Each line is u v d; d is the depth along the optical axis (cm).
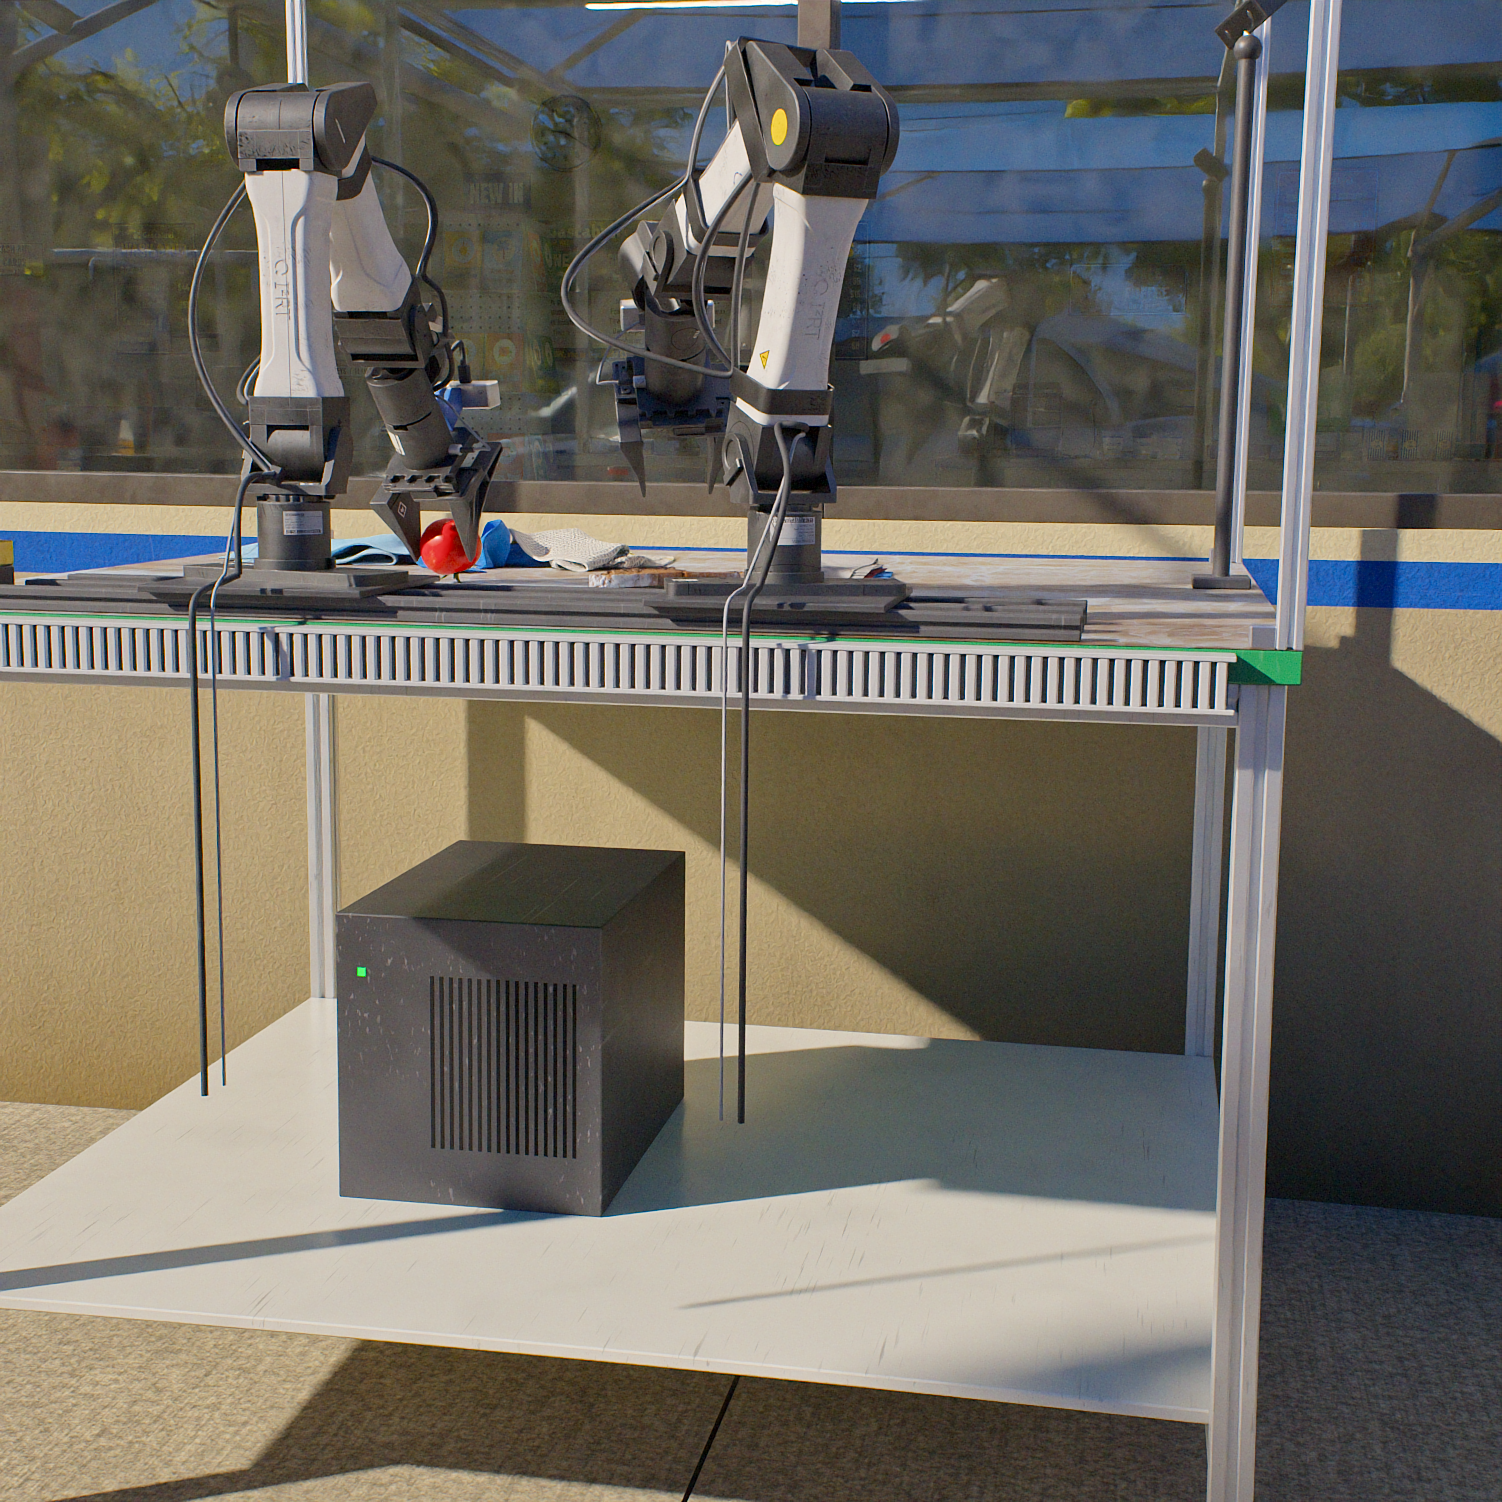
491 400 210.7
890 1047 266.0
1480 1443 213.7
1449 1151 274.0
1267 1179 279.1
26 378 984.4
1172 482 834.5
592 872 228.6
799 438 169.3
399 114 932.2
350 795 296.3
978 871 280.5
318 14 932.7
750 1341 180.7
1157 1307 188.9
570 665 163.3
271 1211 209.5
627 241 190.5
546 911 210.1
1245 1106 162.6
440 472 205.0
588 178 920.1
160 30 947.6
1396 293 863.3
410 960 208.1
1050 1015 281.5
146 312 968.2
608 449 771.1
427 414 203.1
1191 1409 169.8
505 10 916.5
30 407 986.2
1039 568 244.8
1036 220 886.2
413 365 198.2
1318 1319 241.9
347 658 166.7
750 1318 185.3
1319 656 268.1
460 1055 208.5
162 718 300.2
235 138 173.4
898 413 909.0
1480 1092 272.1
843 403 912.9
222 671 169.0
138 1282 192.5
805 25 271.4
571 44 913.1
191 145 952.6
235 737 298.5
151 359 971.3
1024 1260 198.9
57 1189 215.5
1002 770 278.0
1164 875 275.8
